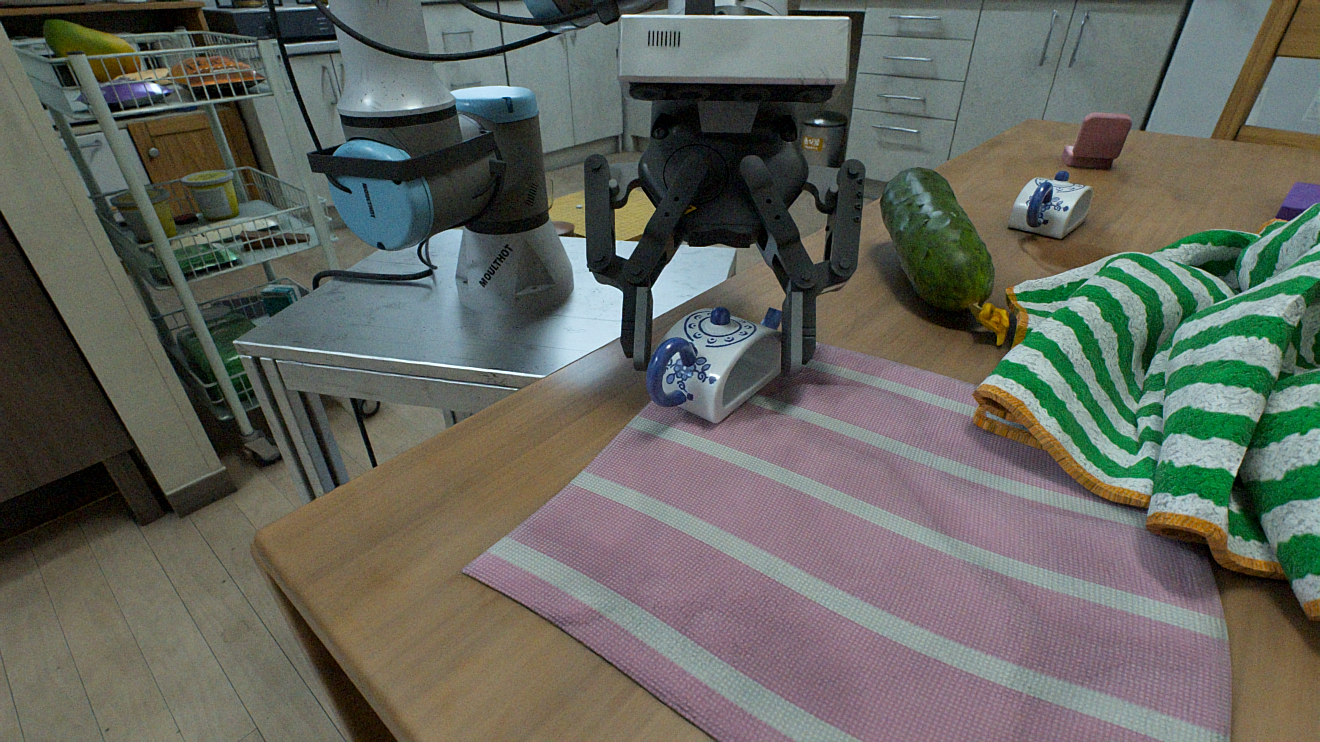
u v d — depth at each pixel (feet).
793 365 0.960
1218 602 0.688
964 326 1.228
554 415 1.003
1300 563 0.662
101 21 7.640
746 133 1.025
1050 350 0.931
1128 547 0.754
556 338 2.037
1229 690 0.605
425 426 4.961
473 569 0.741
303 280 7.368
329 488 2.388
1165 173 2.085
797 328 0.967
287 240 4.391
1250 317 0.781
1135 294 0.997
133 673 3.237
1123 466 0.849
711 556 0.754
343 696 1.027
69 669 3.261
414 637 0.672
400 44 1.534
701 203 1.010
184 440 4.031
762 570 0.736
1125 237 1.609
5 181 3.050
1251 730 0.578
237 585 3.694
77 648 3.363
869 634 0.663
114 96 3.406
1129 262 1.055
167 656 3.315
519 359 1.931
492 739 0.581
